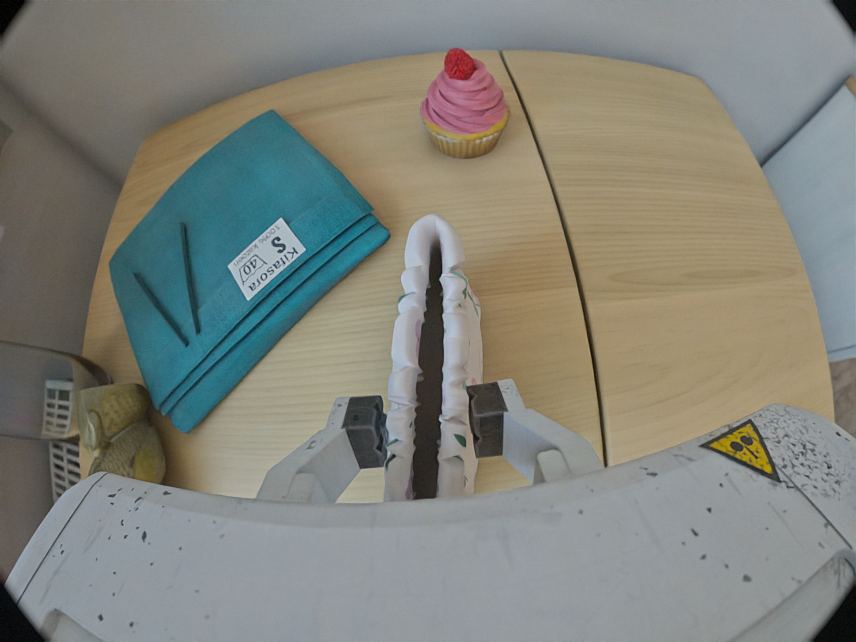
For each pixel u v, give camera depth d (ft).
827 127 0.744
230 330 0.586
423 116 0.677
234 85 0.937
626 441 0.544
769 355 0.553
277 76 0.953
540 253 0.665
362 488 0.557
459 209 0.706
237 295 0.589
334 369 0.625
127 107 0.830
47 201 0.768
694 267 0.633
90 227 1.047
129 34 0.556
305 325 0.654
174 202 0.692
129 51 0.615
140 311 0.608
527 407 0.581
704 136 0.755
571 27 0.824
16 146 0.539
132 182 0.863
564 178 0.716
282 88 0.902
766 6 0.457
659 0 0.632
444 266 0.317
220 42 0.743
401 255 0.683
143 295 0.619
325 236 0.612
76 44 0.466
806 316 0.566
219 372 0.584
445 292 0.311
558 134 0.759
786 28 0.491
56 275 0.853
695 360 0.574
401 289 0.662
